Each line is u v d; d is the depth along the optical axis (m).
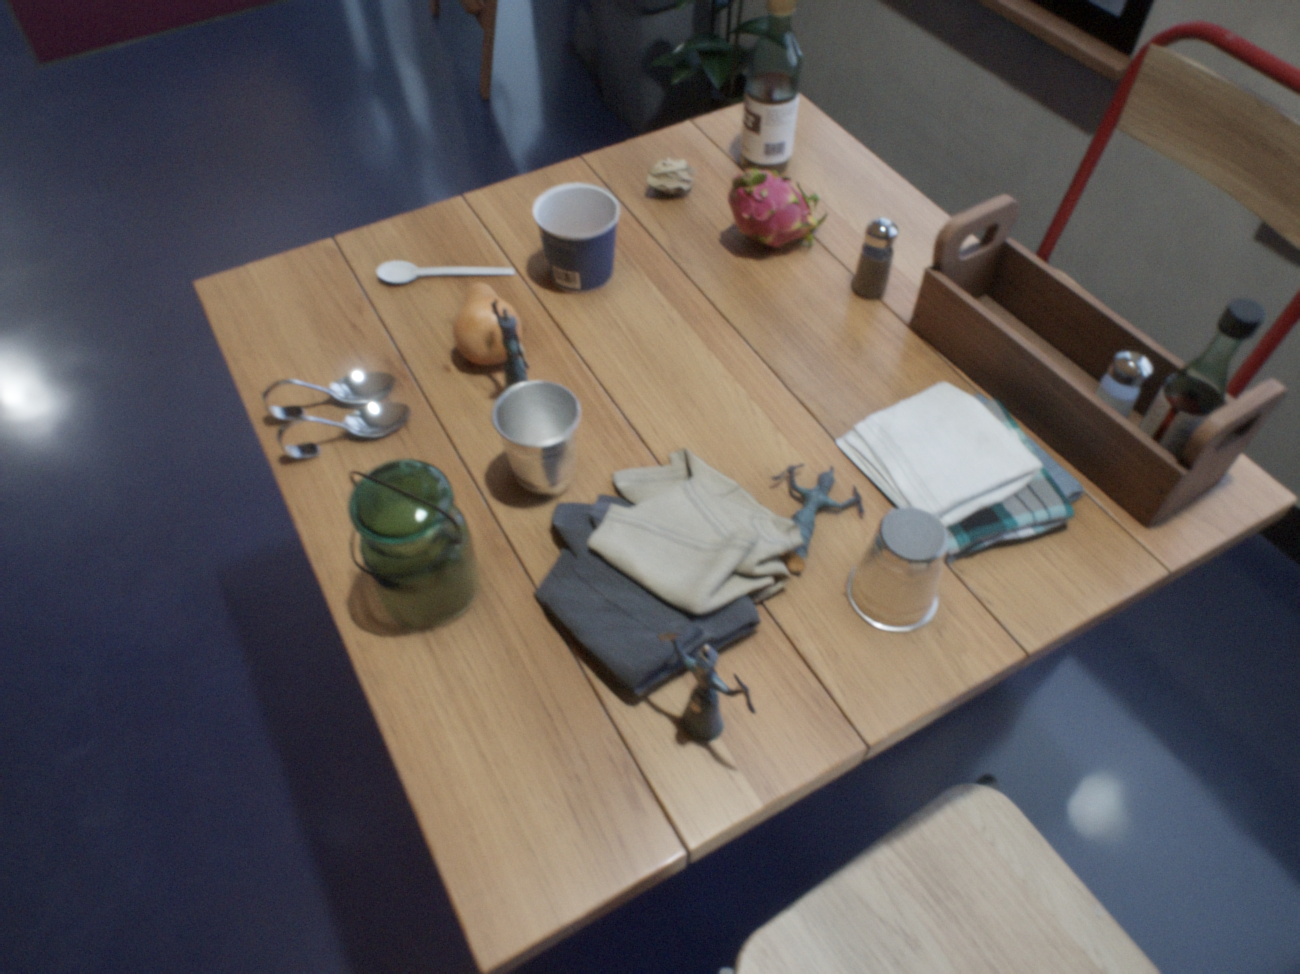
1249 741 1.523
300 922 1.370
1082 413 0.868
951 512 0.852
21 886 1.405
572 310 1.045
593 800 0.718
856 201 1.157
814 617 0.811
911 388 0.970
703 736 0.741
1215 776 1.489
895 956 0.919
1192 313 1.691
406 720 0.758
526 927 0.665
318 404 0.963
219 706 1.572
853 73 2.179
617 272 1.082
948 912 0.943
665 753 0.740
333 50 2.825
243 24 2.918
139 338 2.096
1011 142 1.875
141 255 2.266
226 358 1.004
